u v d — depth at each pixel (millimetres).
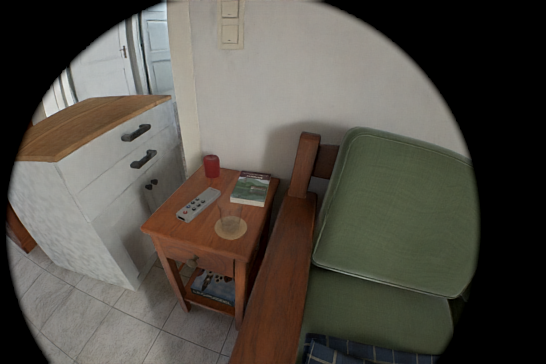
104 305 1011
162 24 3009
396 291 625
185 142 844
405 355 469
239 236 567
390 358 467
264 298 415
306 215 606
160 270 1183
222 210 654
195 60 623
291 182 653
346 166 494
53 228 834
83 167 647
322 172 622
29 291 1016
